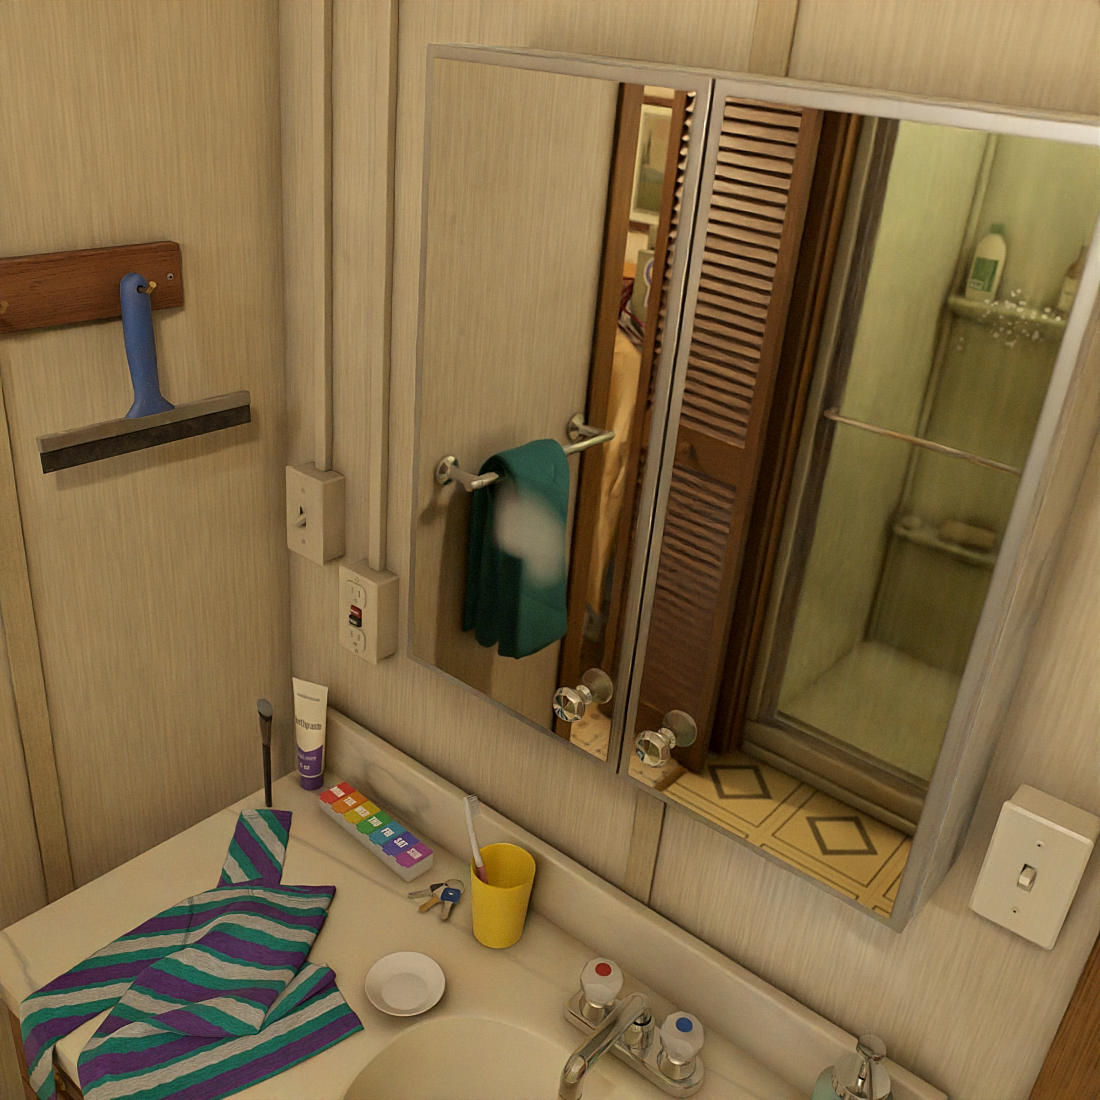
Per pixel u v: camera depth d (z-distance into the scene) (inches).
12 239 40.76
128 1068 41.53
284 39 46.44
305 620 58.48
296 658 60.16
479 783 52.98
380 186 44.65
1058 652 32.90
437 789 53.32
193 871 51.50
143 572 50.67
